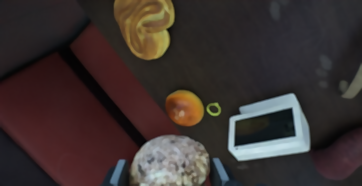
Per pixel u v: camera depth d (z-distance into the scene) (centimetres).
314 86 43.6
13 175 73.1
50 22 69.4
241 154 45.0
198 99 54.5
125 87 106.0
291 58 42.5
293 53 41.8
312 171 55.3
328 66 40.5
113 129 106.3
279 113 43.2
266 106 49.4
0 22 47.3
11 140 76.5
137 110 111.6
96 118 101.6
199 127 61.8
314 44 39.4
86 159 91.5
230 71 49.1
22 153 77.7
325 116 46.0
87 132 96.0
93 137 97.2
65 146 87.0
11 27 53.2
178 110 53.5
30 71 86.8
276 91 47.4
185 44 49.6
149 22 44.7
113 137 104.6
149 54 49.1
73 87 98.3
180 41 49.7
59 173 82.3
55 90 91.6
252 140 43.7
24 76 84.4
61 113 90.3
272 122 43.1
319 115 46.5
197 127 62.1
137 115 113.7
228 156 63.8
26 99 81.8
